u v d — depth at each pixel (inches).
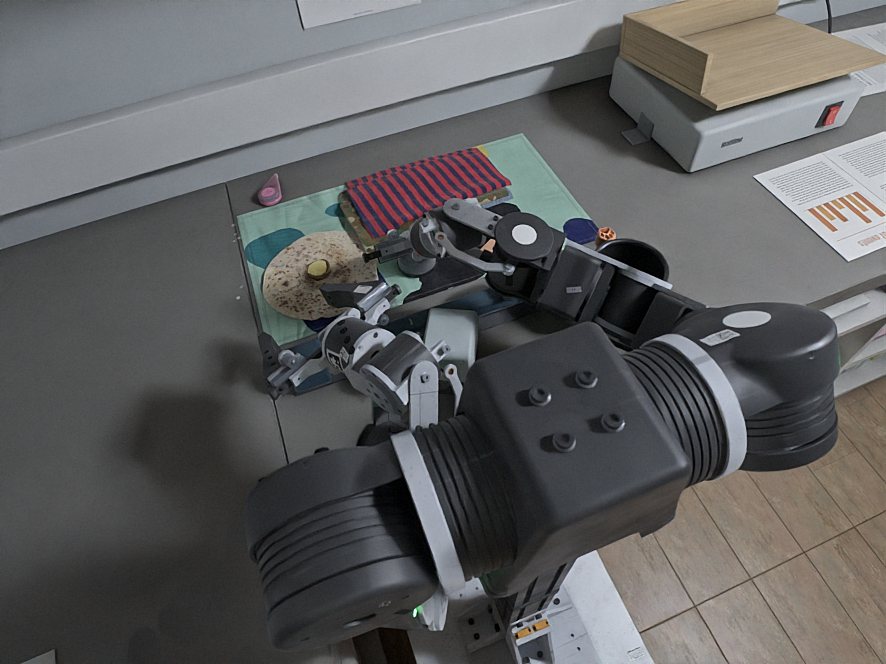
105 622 22.43
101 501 25.49
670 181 35.75
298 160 39.28
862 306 43.15
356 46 34.16
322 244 33.97
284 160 38.98
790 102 34.55
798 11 45.22
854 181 34.74
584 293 22.74
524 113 40.91
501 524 12.23
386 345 19.71
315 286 32.03
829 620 51.28
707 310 17.08
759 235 32.62
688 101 35.12
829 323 13.69
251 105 33.65
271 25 31.84
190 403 28.28
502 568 13.56
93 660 21.62
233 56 32.39
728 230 32.99
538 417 12.11
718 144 34.43
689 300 18.66
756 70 33.74
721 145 34.61
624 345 22.85
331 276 32.40
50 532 24.75
